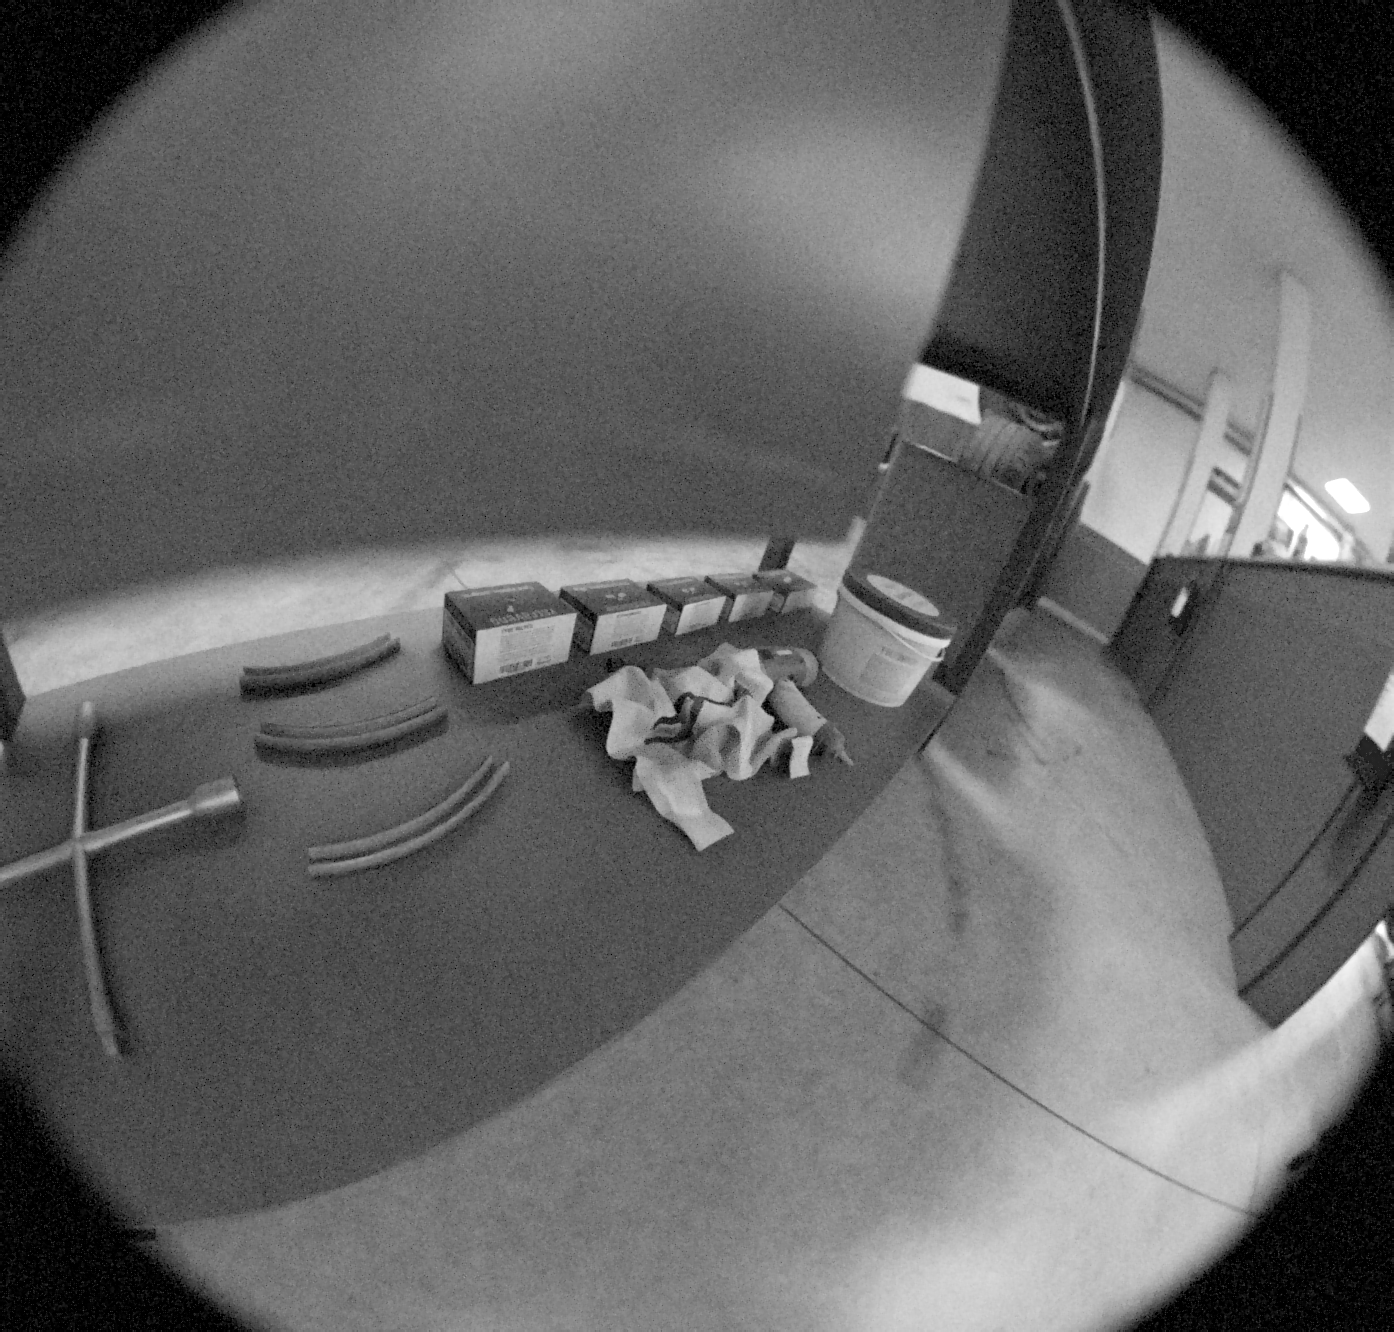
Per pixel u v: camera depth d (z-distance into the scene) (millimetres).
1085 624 5418
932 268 94
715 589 885
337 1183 102
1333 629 603
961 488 987
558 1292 133
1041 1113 319
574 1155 265
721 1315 129
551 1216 204
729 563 1780
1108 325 330
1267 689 1034
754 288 65
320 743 358
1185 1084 278
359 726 393
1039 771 1132
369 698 446
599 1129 295
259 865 252
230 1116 97
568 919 328
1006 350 615
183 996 139
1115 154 95
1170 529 3533
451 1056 209
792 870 433
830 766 596
